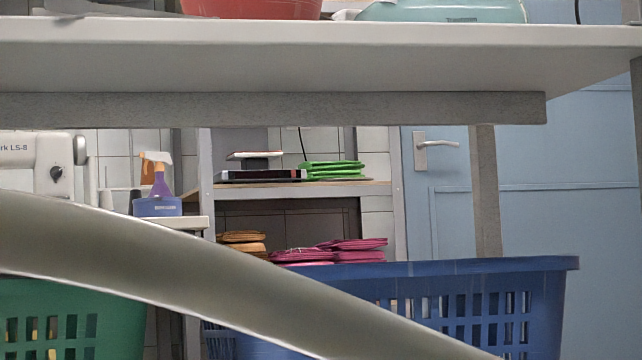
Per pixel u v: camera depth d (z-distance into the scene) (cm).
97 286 12.9
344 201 440.5
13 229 12.2
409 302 400.2
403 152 436.8
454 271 197.0
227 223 430.4
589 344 449.1
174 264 13.0
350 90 214.9
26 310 181.4
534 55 193.2
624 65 205.6
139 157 401.2
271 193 391.4
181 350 416.7
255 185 390.2
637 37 192.4
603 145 459.3
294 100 212.6
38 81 192.4
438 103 220.1
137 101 205.0
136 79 195.0
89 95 202.9
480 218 252.6
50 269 12.5
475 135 253.9
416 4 198.1
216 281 13.3
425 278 197.8
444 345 15.0
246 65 188.9
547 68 204.5
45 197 12.6
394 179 403.2
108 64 182.7
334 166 420.5
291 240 436.2
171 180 426.5
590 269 452.4
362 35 179.6
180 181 426.1
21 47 168.7
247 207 430.4
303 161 440.5
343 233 441.8
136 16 172.4
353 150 444.9
